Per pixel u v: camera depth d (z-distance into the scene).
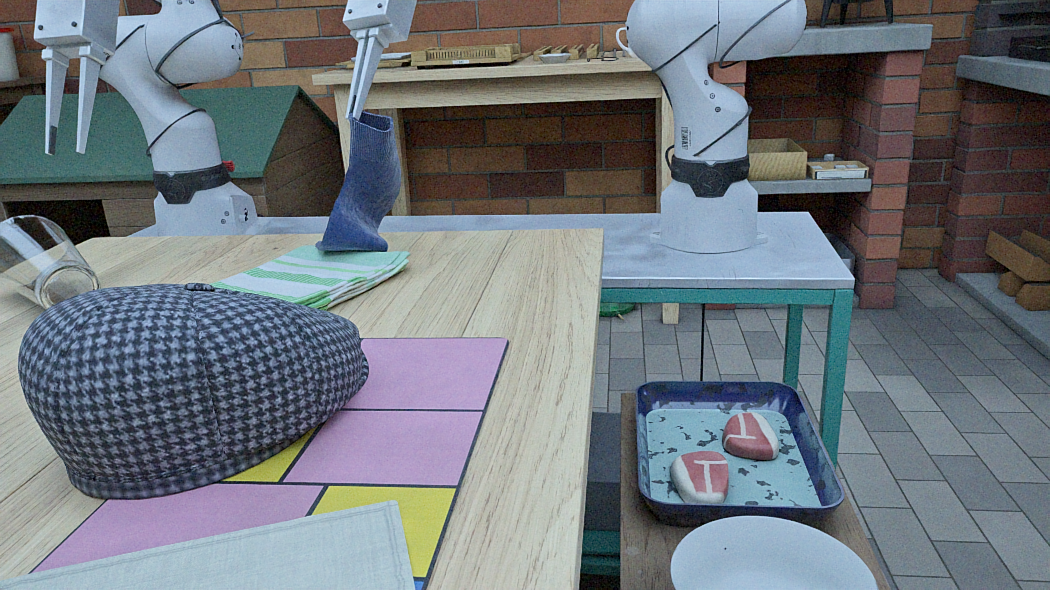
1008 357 2.257
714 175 1.180
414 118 3.024
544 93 2.419
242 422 0.506
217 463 0.510
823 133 2.872
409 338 0.729
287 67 3.017
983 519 1.579
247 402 0.502
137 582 0.424
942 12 2.691
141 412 0.472
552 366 0.661
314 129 2.810
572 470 0.510
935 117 2.811
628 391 2.176
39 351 0.485
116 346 0.473
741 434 1.007
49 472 0.543
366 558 0.433
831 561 0.721
